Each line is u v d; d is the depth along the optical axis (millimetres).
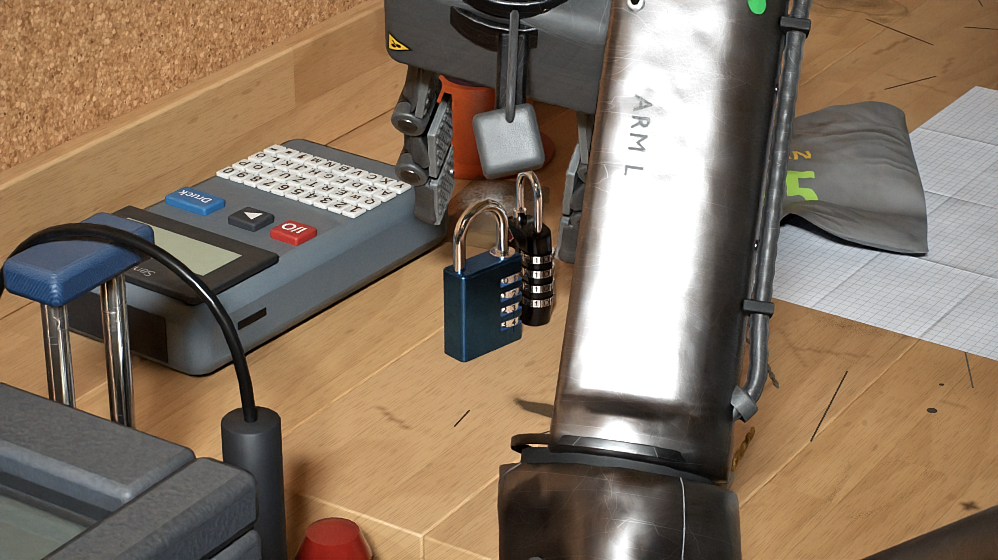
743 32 797
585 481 759
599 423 767
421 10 918
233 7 1313
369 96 1409
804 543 989
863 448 1061
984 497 1022
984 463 1049
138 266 1125
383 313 1184
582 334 779
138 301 1114
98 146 1209
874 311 1184
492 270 1127
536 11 900
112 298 892
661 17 797
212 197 1200
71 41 1205
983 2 1614
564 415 772
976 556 595
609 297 780
